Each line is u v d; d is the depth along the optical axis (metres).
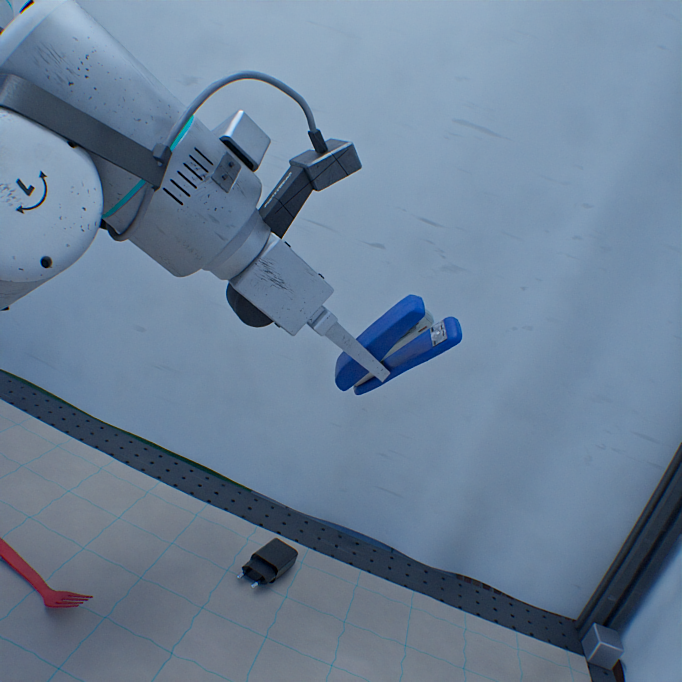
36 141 0.290
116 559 0.571
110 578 0.542
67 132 0.302
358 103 0.677
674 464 0.666
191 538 0.651
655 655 0.609
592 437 0.702
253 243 0.416
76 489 0.653
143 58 0.717
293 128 0.693
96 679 0.427
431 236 0.690
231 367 0.777
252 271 0.417
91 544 0.577
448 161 0.668
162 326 0.782
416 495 0.766
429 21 0.644
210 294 0.759
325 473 0.777
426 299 0.709
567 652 0.676
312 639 0.565
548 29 0.616
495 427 0.717
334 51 0.666
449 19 0.640
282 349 0.757
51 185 0.295
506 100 0.642
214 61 0.695
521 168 0.658
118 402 0.817
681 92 0.599
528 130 0.647
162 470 0.767
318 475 0.778
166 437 0.819
